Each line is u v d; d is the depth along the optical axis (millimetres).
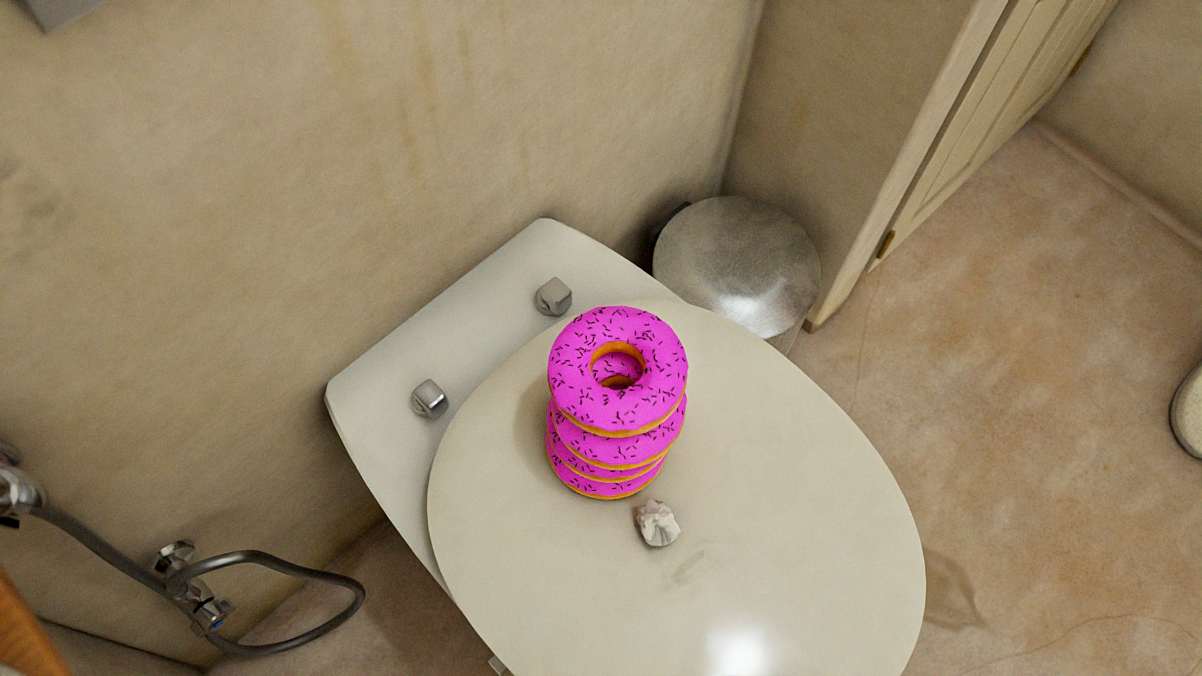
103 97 478
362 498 1121
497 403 805
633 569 742
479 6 650
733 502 768
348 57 591
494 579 739
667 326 686
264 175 609
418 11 608
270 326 734
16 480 561
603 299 907
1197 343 1357
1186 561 1211
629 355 710
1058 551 1215
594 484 741
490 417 799
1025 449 1278
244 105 554
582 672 709
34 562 714
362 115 640
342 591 1174
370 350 878
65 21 416
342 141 644
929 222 1441
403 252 803
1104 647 1161
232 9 500
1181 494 1253
